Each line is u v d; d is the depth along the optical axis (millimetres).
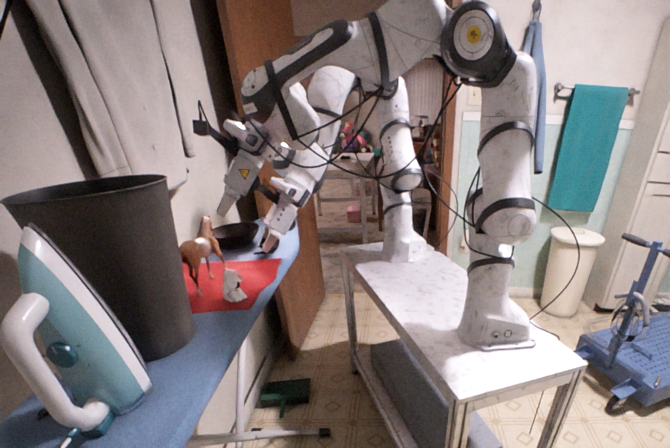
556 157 2144
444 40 562
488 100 649
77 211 463
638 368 1779
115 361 509
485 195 740
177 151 1025
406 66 636
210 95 1294
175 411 553
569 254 2247
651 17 1680
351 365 2024
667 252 1373
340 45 585
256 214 1825
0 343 592
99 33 705
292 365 2111
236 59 1207
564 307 2489
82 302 462
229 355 681
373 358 1808
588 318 2541
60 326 440
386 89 1028
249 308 813
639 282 1527
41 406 563
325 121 1019
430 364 931
